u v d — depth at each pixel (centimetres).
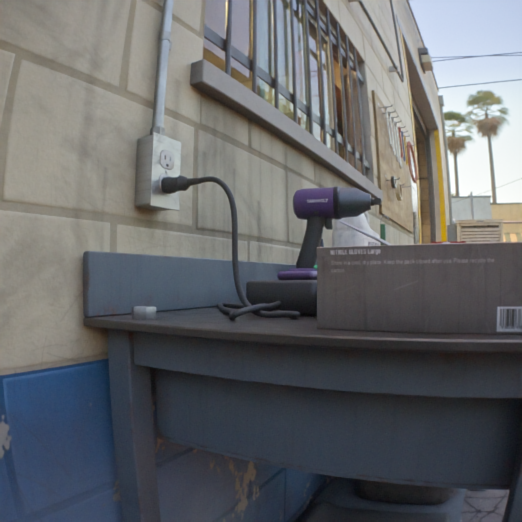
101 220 61.5
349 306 44.4
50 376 52.4
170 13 69.6
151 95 70.0
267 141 107.4
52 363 53.1
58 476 51.5
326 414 49.0
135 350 57.0
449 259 39.0
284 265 110.3
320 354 44.8
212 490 84.2
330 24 172.1
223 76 84.1
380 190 203.3
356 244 121.7
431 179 625.0
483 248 37.2
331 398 48.8
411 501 118.8
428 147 626.4
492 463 39.5
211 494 83.8
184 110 78.2
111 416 61.7
